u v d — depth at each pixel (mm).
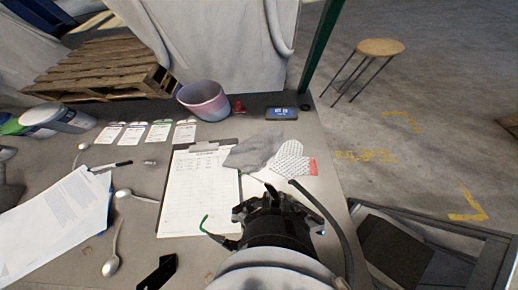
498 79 1400
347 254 87
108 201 339
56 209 349
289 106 427
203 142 388
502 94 1303
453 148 1093
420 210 909
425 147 1120
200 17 575
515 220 835
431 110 1293
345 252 87
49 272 282
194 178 351
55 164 426
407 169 1048
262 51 728
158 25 609
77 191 369
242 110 442
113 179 378
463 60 1594
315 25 2435
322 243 261
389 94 1446
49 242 310
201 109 350
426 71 1565
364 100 1440
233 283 63
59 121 414
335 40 2108
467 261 569
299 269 69
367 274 234
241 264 75
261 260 74
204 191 332
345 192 1010
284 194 244
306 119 416
